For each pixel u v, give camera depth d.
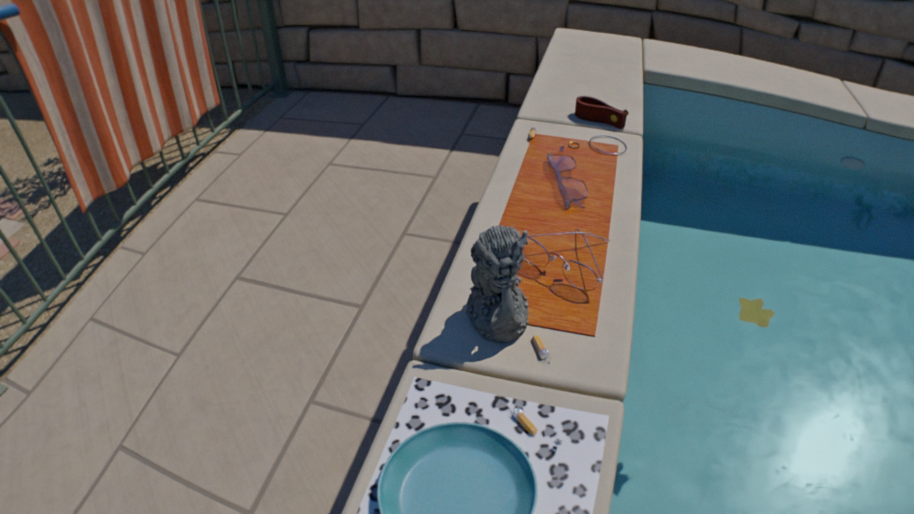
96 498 0.936
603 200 0.824
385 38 2.155
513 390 0.576
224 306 1.396
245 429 1.105
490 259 0.541
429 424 0.546
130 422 1.097
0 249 1.627
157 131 1.658
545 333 0.635
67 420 1.084
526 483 0.476
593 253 0.734
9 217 1.793
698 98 1.233
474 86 2.193
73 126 1.303
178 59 1.661
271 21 2.182
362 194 1.766
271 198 1.772
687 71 1.229
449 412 0.557
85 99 1.292
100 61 1.352
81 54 1.234
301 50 2.299
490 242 0.544
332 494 0.992
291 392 1.185
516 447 0.496
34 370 1.198
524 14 1.927
